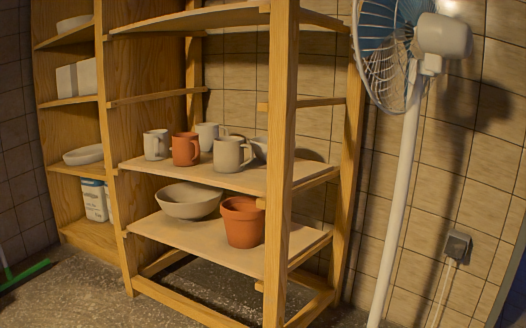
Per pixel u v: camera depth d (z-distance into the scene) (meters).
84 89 1.291
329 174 1.092
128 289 1.489
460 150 0.923
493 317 1.125
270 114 0.741
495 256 1.023
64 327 1.357
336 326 1.383
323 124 1.140
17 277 1.554
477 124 0.845
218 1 1.035
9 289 1.536
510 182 0.875
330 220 1.335
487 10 0.609
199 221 1.325
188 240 1.209
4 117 1.319
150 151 1.125
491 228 0.987
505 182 0.885
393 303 1.355
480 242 1.034
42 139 1.516
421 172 1.039
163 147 1.129
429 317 1.289
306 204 1.358
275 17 0.592
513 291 1.620
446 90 0.842
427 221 1.114
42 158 1.611
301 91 1.111
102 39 0.861
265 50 1.082
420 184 1.062
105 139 1.099
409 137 0.707
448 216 1.060
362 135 1.086
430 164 1.006
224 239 1.213
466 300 1.163
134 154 1.280
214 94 1.304
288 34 0.606
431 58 0.566
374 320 1.024
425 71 0.595
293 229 1.280
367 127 1.060
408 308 1.326
